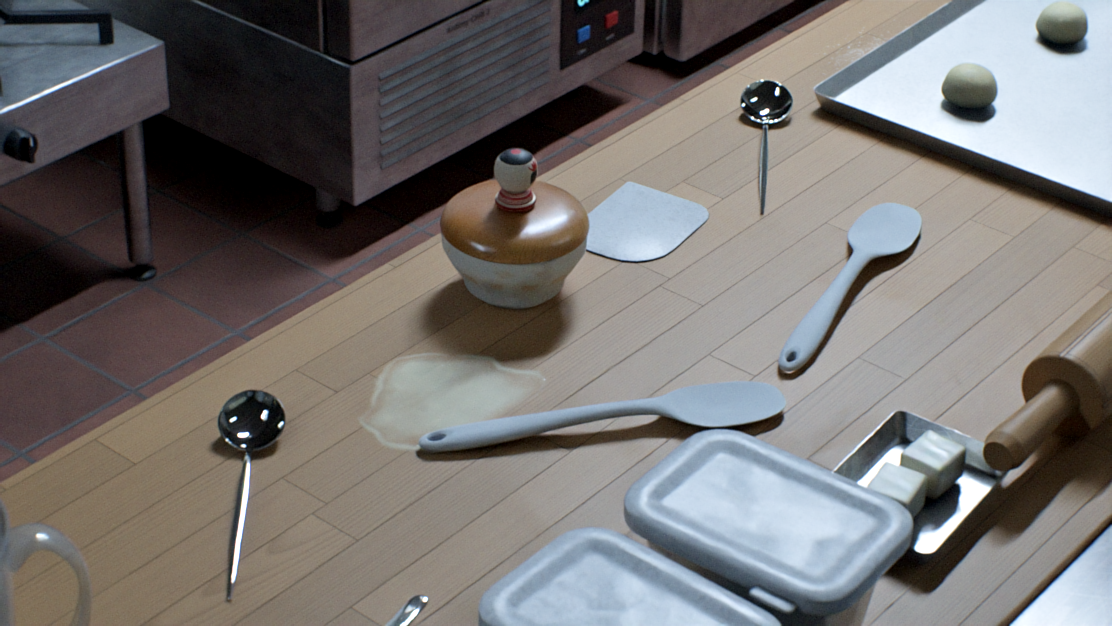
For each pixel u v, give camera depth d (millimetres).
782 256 1838
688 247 1846
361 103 3279
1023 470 1597
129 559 1486
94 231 3472
